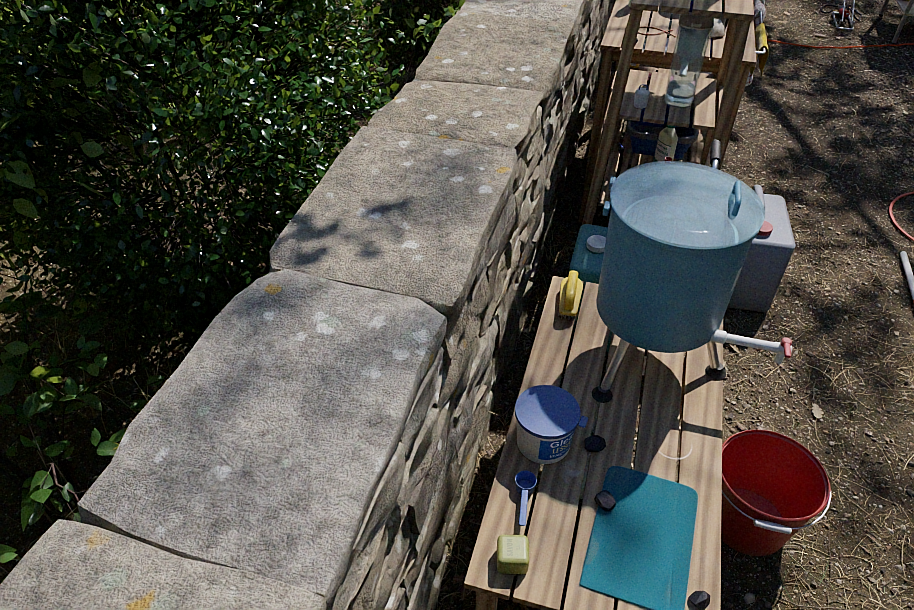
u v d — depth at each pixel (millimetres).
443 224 1524
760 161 3454
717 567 1373
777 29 4708
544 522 1446
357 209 1573
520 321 2570
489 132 1815
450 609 1818
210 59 1655
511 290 2258
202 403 1156
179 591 917
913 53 4419
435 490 1550
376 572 1200
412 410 1217
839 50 4455
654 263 1413
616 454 1570
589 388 1714
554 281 2012
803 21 4805
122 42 1524
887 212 3132
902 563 1903
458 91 2010
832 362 2462
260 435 1109
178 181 2419
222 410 1146
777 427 2251
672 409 1665
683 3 2000
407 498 1345
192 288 1805
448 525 1909
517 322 2458
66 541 966
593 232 2353
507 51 2210
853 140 3606
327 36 2068
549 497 1489
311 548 965
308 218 1546
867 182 3315
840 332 2571
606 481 1516
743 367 2445
